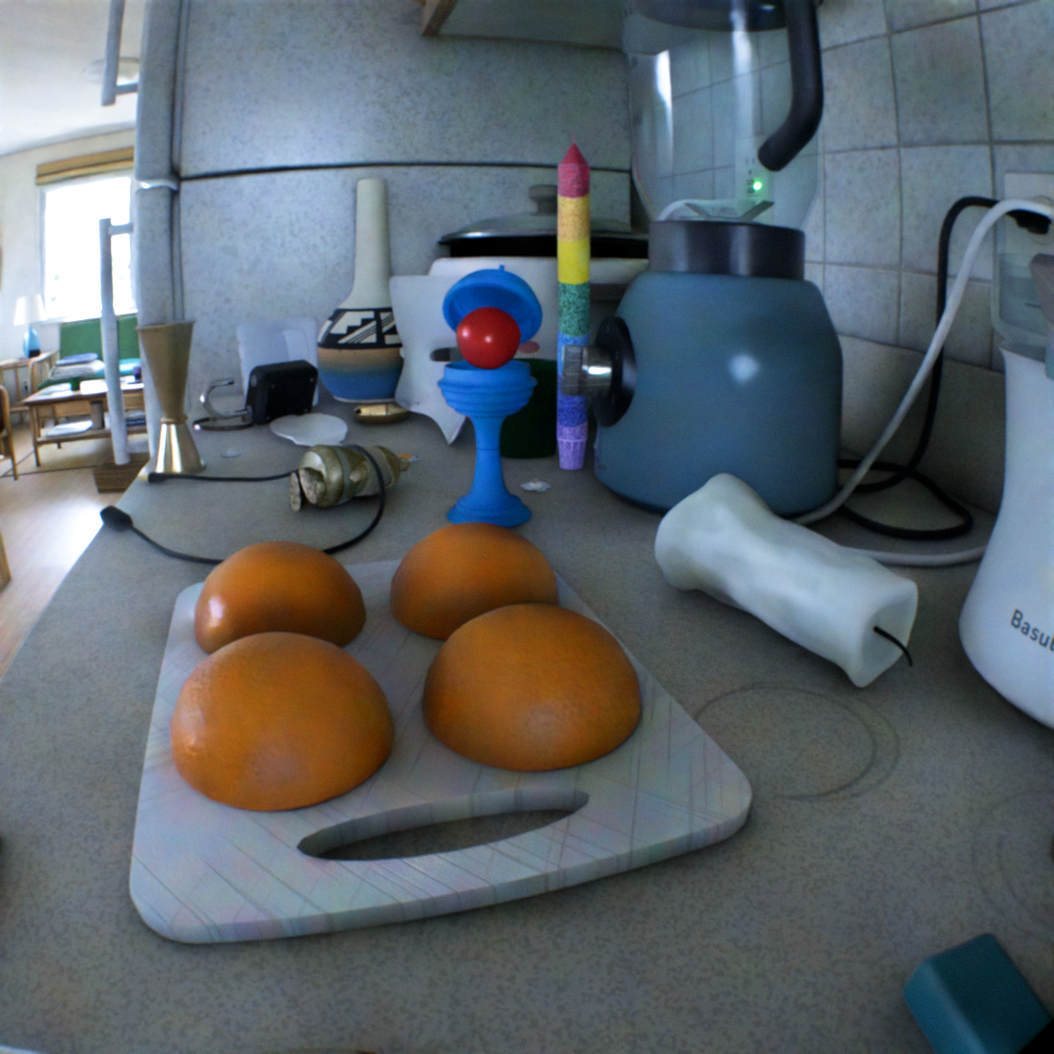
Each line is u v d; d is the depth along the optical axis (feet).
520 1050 0.422
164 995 0.437
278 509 1.556
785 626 0.929
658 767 0.706
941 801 0.641
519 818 0.680
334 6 2.564
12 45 8.153
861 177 1.819
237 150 2.678
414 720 0.791
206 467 1.883
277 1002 0.452
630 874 0.602
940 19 1.319
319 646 0.740
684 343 1.351
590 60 2.903
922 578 1.179
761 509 1.040
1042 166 1.174
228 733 0.635
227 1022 0.424
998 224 1.361
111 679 0.888
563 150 3.013
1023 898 0.482
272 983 0.470
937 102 1.439
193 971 0.468
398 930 0.539
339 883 0.554
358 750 0.677
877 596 0.824
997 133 1.277
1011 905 0.478
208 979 0.463
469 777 0.698
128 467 12.152
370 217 2.567
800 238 1.377
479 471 1.467
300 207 2.825
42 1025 0.380
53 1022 0.385
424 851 0.634
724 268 1.355
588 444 2.072
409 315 2.295
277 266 2.877
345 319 2.594
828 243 2.032
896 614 0.873
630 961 0.504
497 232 2.181
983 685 0.840
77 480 12.362
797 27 1.009
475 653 0.750
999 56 1.185
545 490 1.669
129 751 0.745
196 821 0.611
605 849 0.598
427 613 0.962
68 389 13.625
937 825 0.608
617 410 1.467
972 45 1.252
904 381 1.750
